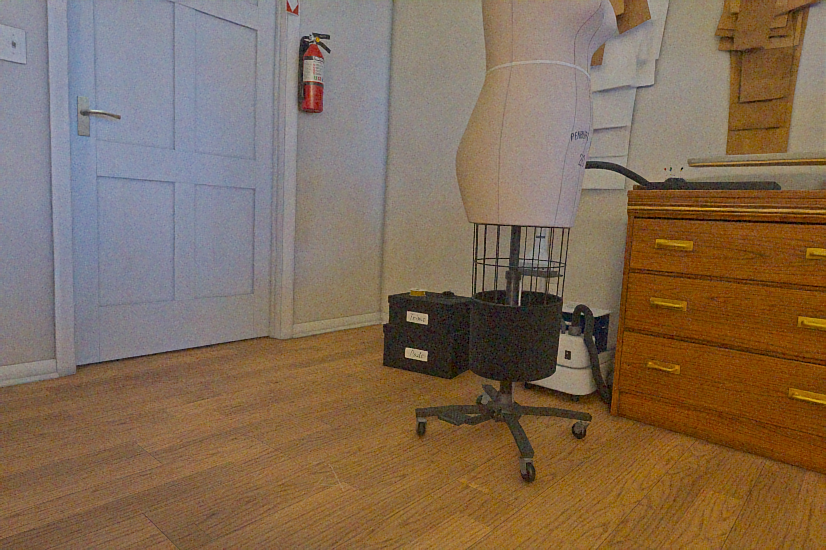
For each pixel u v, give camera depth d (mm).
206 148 2469
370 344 2764
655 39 2162
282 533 1104
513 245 1569
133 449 1451
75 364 2072
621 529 1179
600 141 2330
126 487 1255
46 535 1061
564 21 1325
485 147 1379
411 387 2095
